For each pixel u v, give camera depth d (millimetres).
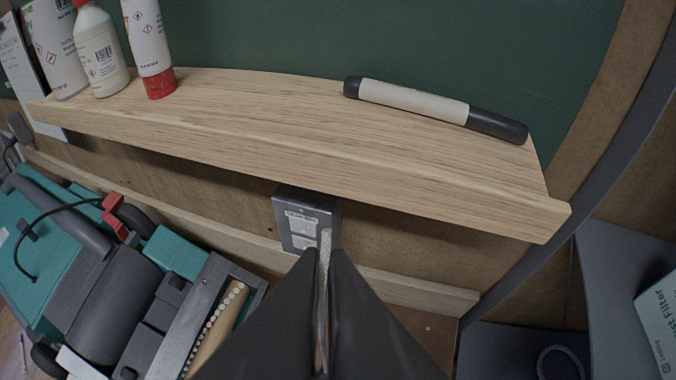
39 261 327
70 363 246
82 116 187
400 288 457
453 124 193
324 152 144
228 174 400
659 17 103
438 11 166
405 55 198
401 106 195
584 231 238
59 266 332
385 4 174
